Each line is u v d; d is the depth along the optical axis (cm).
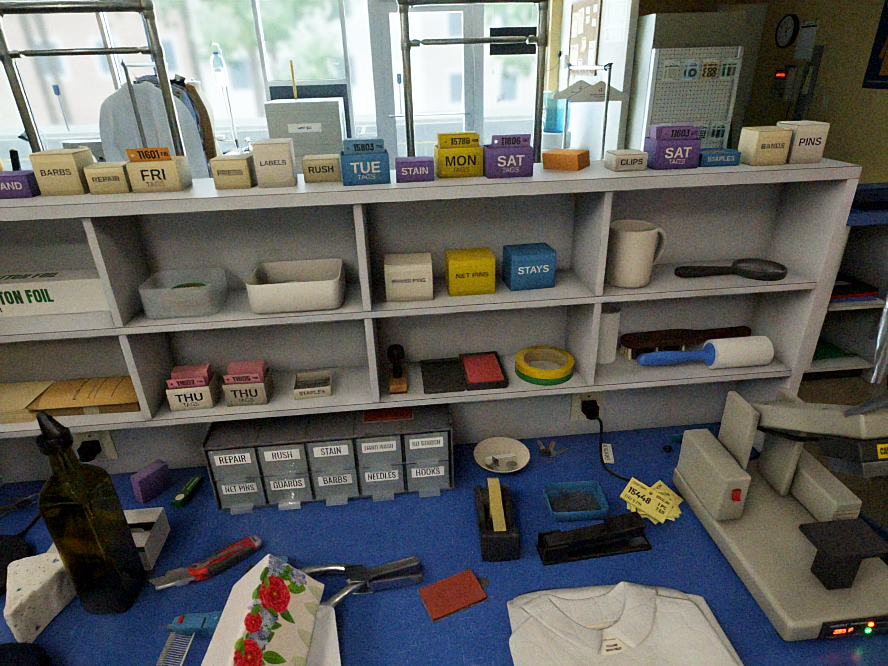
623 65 408.5
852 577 74.9
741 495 85.5
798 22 468.1
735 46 379.8
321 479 97.8
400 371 96.1
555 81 564.9
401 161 80.1
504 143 80.4
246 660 61.9
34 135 225.9
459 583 83.1
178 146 232.4
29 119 223.4
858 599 74.4
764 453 95.5
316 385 95.0
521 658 70.7
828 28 438.2
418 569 85.1
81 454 101.8
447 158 82.2
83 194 79.8
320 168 82.5
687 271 93.6
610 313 98.3
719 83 389.1
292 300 84.6
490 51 553.7
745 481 84.3
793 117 475.8
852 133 422.5
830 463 70.5
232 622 67.6
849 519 76.7
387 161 79.5
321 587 75.6
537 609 77.5
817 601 74.3
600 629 75.0
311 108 502.2
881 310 281.1
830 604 73.8
